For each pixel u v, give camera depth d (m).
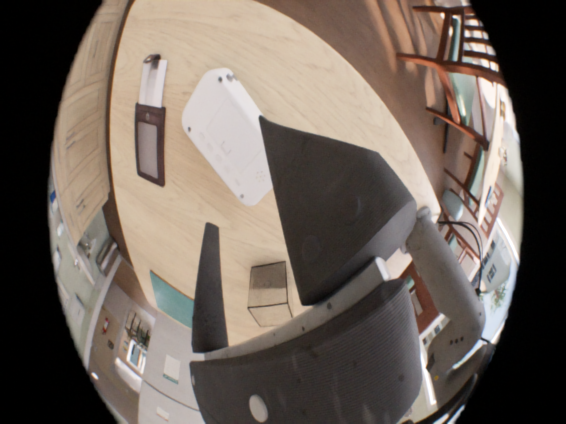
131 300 2.202
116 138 0.147
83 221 0.389
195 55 0.132
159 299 0.381
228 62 0.144
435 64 0.365
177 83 0.143
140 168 0.178
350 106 0.176
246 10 0.116
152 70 0.120
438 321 1.142
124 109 0.131
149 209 0.223
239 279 0.314
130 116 0.141
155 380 0.546
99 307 0.611
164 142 0.175
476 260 0.571
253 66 0.150
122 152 0.162
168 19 0.094
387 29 0.569
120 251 1.348
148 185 0.201
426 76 0.665
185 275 0.311
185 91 0.150
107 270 0.946
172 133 0.172
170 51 0.119
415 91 0.743
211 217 0.239
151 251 0.275
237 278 0.313
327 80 0.161
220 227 0.248
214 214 0.236
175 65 0.131
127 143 0.159
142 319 2.951
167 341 0.911
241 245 0.269
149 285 0.354
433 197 0.255
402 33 0.554
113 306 1.581
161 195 0.212
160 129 0.160
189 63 0.135
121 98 0.120
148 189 0.204
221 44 0.132
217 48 0.134
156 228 0.244
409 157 0.209
